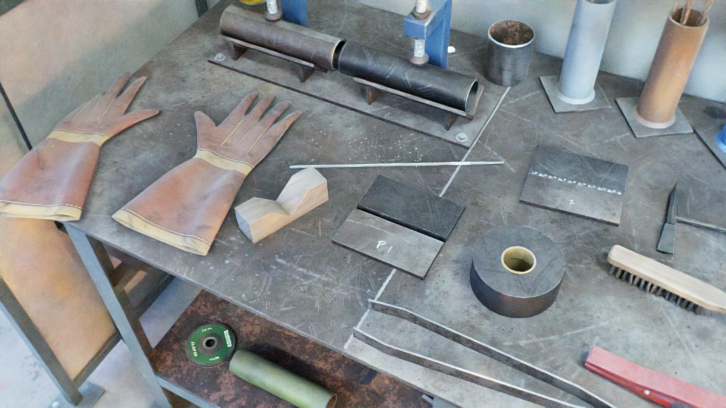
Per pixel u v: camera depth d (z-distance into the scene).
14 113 1.281
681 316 0.964
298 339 1.660
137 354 1.568
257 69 1.339
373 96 1.259
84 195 1.125
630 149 1.181
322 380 1.588
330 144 1.208
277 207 1.086
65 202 1.108
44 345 1.638
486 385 0.898
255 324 1.690
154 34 1.623
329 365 1.612
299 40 1.266
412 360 0.923
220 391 1.576
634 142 1.192
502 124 1.231
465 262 1.034
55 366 1.698
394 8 1.473
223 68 1.357
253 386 1.582
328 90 1.292
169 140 1.225
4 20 1.263
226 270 1.036
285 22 1.293
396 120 1.233
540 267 0.963
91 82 1.501
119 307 1.413
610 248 1.044
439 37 1.203
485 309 0.979
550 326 0.959
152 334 1.971
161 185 1.126
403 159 1.180
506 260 1.002
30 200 1.127
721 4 1.148
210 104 1.287
